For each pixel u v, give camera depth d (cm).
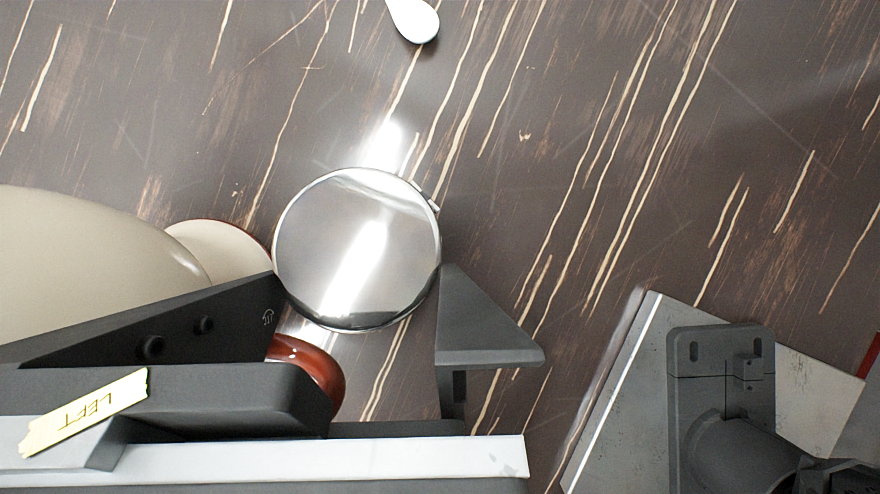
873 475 17.4
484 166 25.9
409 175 26.0
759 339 24.3
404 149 25.8
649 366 25.2
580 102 25.7
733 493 20.7
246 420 5.1
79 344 6.7
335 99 25.6
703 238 26.4
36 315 9.8
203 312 10.1
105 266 12.1
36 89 25.4
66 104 25.5
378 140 25.8
